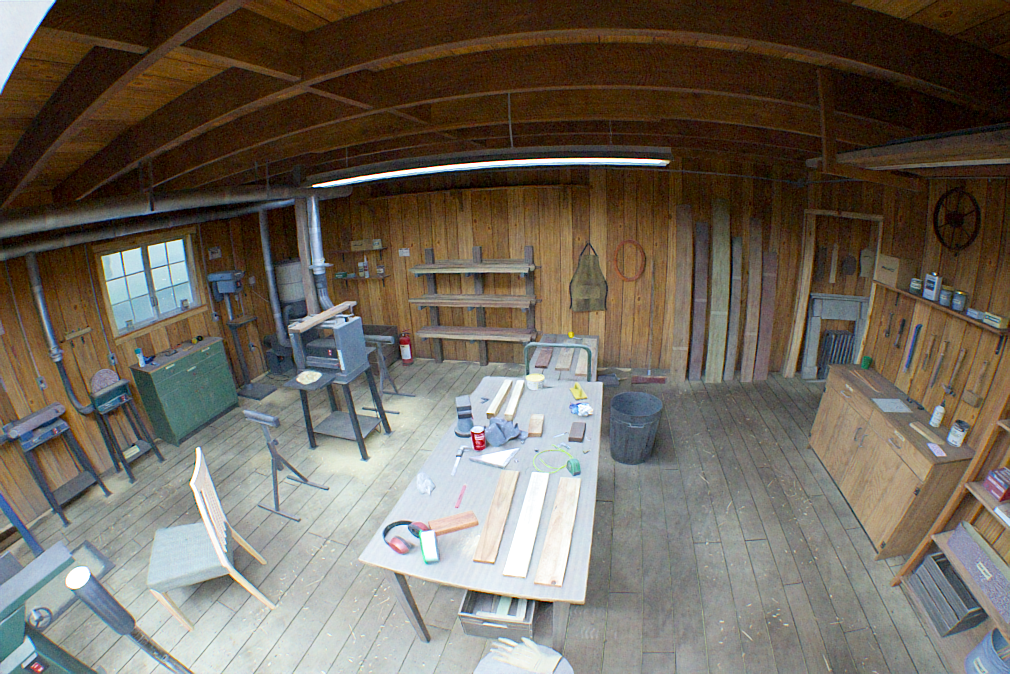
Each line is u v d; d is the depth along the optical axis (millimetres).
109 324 2461
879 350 2328
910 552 1443
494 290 4788
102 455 2273
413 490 1584
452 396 4201
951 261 1497
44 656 451
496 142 3329
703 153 3512
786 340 4213
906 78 703
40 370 1727
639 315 4541
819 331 4001
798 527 1991
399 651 1405
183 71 990
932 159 802
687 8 812
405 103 1638
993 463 1049
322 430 3154
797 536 1918
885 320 2259
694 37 865
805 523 2006
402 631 1530
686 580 1791
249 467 2778
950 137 617
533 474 1671
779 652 1186
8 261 1402
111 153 1398
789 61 1220
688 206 3993
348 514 2396
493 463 1757
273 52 920
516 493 1574
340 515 2376
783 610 1423
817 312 3938
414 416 3785
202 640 1172
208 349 3350
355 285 5148
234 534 1667
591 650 1427
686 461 2913
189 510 2122
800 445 2872
